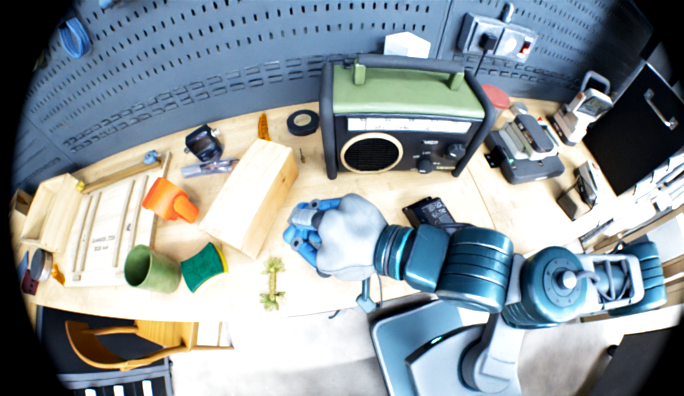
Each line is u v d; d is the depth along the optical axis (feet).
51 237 0.986
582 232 1.894
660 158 0.982
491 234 0.592
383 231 0.774
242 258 1.291
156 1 0.802
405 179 1.597
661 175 1.205
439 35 1.533
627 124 1.313
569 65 1.771
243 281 1.224
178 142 1.758
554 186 1.629
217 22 1.118
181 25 1.028
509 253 0.576
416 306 3.667
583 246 4.445
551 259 0.496
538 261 0.505
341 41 1.500
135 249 0.974
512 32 1.338
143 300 1.085
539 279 0.481
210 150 1.581
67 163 1.441
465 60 1.773
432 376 1.502
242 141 1.747
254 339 3.574
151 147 1.739
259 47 1.390
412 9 1.320
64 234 1.157
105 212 1.314
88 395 1.024
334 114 1.074
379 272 0.757
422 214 1.334
